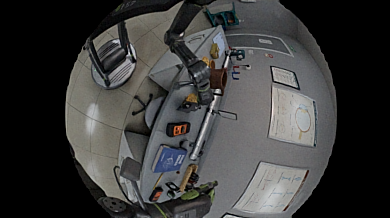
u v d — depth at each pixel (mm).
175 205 74
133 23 319
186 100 444
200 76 240
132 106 796
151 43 716
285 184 282
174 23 194
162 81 846
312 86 329
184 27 220
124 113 714
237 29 1543
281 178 349
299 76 494
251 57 970
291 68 584
